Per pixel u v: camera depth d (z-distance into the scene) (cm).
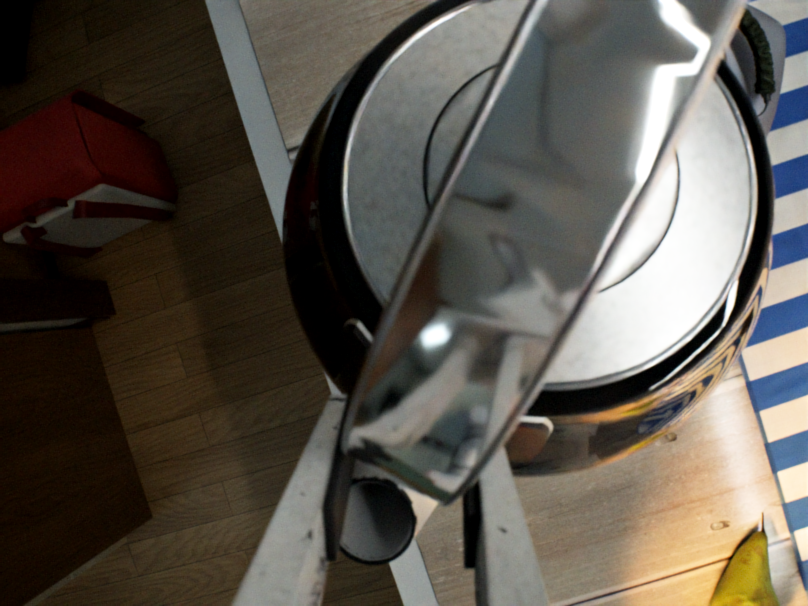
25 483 101.8
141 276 133.0
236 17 56.3
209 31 130.0
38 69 135.2
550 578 53.6
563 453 17.7
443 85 15.4
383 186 15.4
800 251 50.4
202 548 132.7
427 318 7.7
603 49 6.7
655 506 52.4
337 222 15.8
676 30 6.6
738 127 15.1
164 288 132.4
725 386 51.5
